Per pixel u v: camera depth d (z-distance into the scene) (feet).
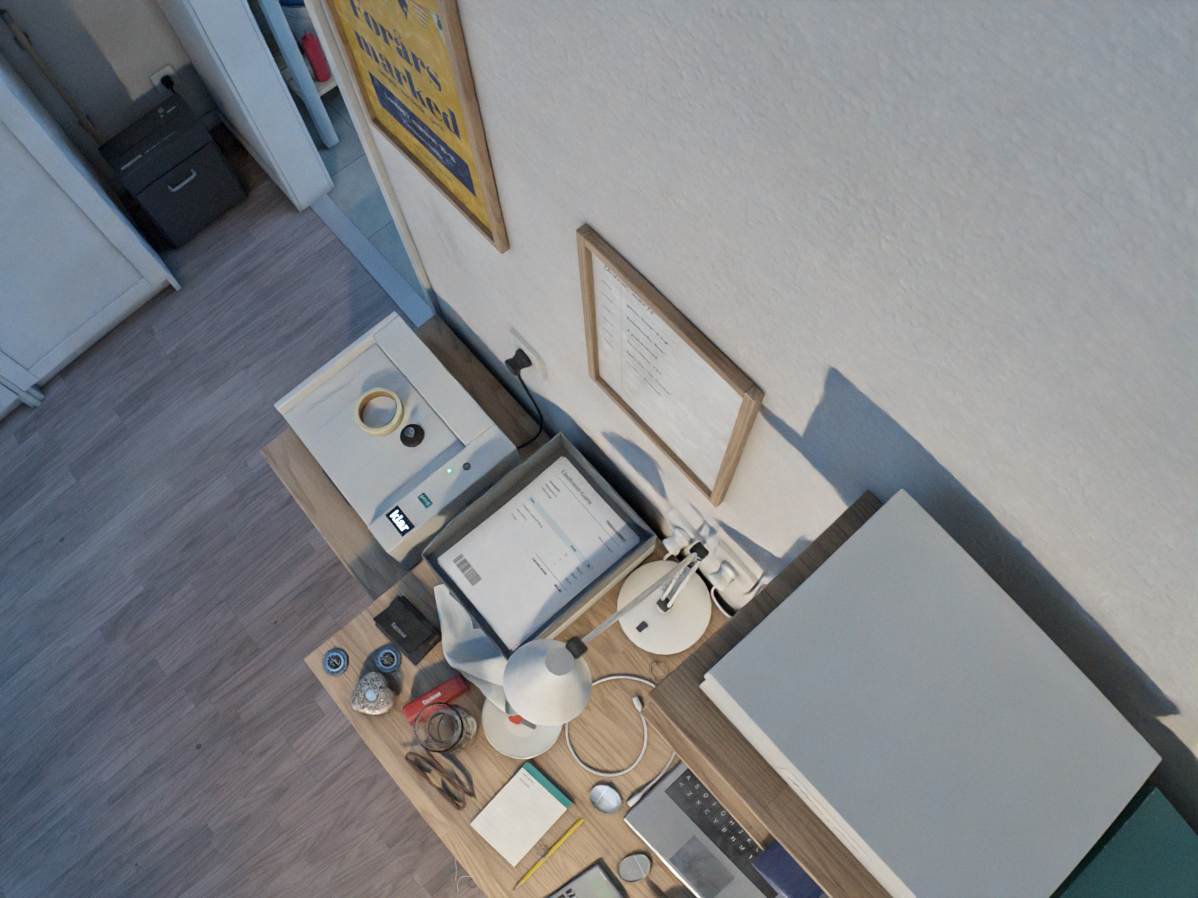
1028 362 1.521
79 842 6.764
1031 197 1.255
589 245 2.810
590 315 3.314
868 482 2.427
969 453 1.892
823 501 2.797
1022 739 1.790
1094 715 1.799
